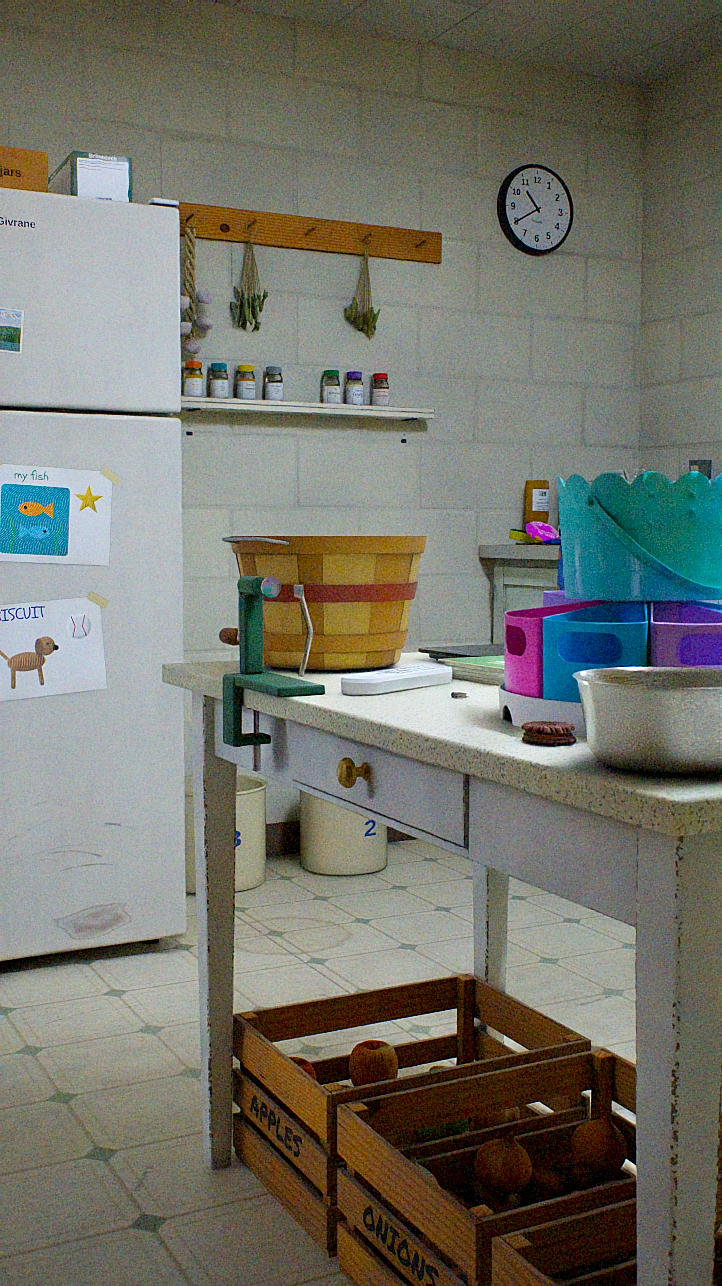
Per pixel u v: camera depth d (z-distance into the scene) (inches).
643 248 171.66
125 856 115.28
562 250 166.47
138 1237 70.37
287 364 150.90
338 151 151.83
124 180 116.55
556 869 46.33
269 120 147.82
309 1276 66.68
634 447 173.56
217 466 147.80
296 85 148.99
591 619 52.20
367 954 117.90
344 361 153.93
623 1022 101.47
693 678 45.43
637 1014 41.66
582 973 112.81
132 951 118.71
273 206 148.73
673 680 45.66
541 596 154.78
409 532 159.33
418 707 57.87
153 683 115.39
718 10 146.12
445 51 157.19
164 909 117.23
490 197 161.29
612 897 43.58
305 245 150.12
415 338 157.94
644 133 170.84
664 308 168.44
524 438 165.79
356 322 153.21
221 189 145.87
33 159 112.33
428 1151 70.63
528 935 123.52
